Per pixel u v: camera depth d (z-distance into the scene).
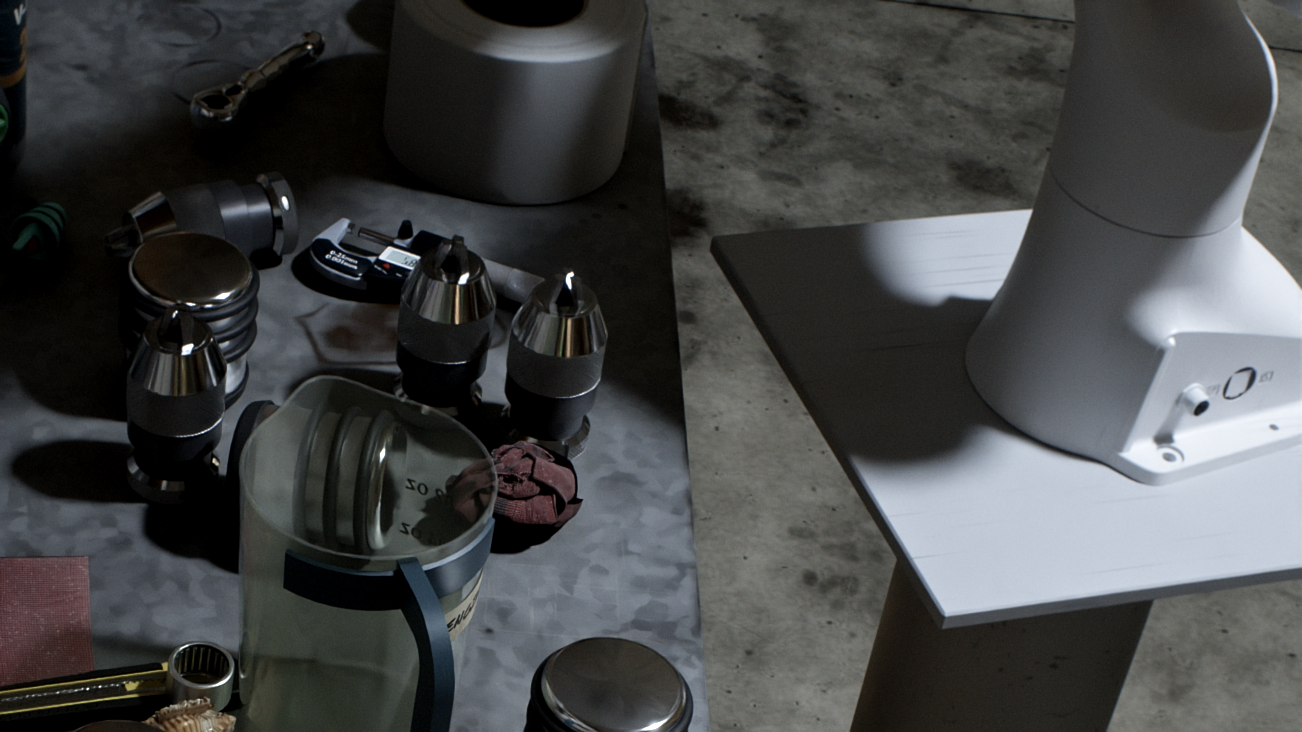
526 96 1.630
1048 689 1.629
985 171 3.438
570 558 1.457
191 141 1.708
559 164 1.671
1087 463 1.510
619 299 1.627
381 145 1.723
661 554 1.466
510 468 1.442
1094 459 1.513
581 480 1.504
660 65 3.545
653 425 1.544
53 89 1.738
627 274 1.646
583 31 1.640
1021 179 3.433
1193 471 1.508
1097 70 1.393
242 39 1.800
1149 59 1.371
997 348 1.530
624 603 1.436
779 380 3.082
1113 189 1.420
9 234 1.622
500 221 1.674
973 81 3.596
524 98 1.631
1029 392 1.514
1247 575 1.458
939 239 1.654
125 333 1.491
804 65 3.580
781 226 3.303
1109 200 1.425
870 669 1.733
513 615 1.422
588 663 1.280
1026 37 3.696
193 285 1.462
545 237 1.666
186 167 1.687
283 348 1.565
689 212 3.305
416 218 1.668
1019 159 3.467
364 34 1.818
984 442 1.515
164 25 1.805
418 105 1.666
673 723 1.262
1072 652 1.610
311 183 1.686
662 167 1.734
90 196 1.656
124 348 1.552
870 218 3.334
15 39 1.598
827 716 2.701
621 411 1.551
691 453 2.974
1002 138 3.500
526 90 1.627
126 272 1.478
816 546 2.883
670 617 1.431
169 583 1.416
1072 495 1.489
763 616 2.797
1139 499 1.492
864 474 1.484
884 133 3.478
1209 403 1.495
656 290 1.637
